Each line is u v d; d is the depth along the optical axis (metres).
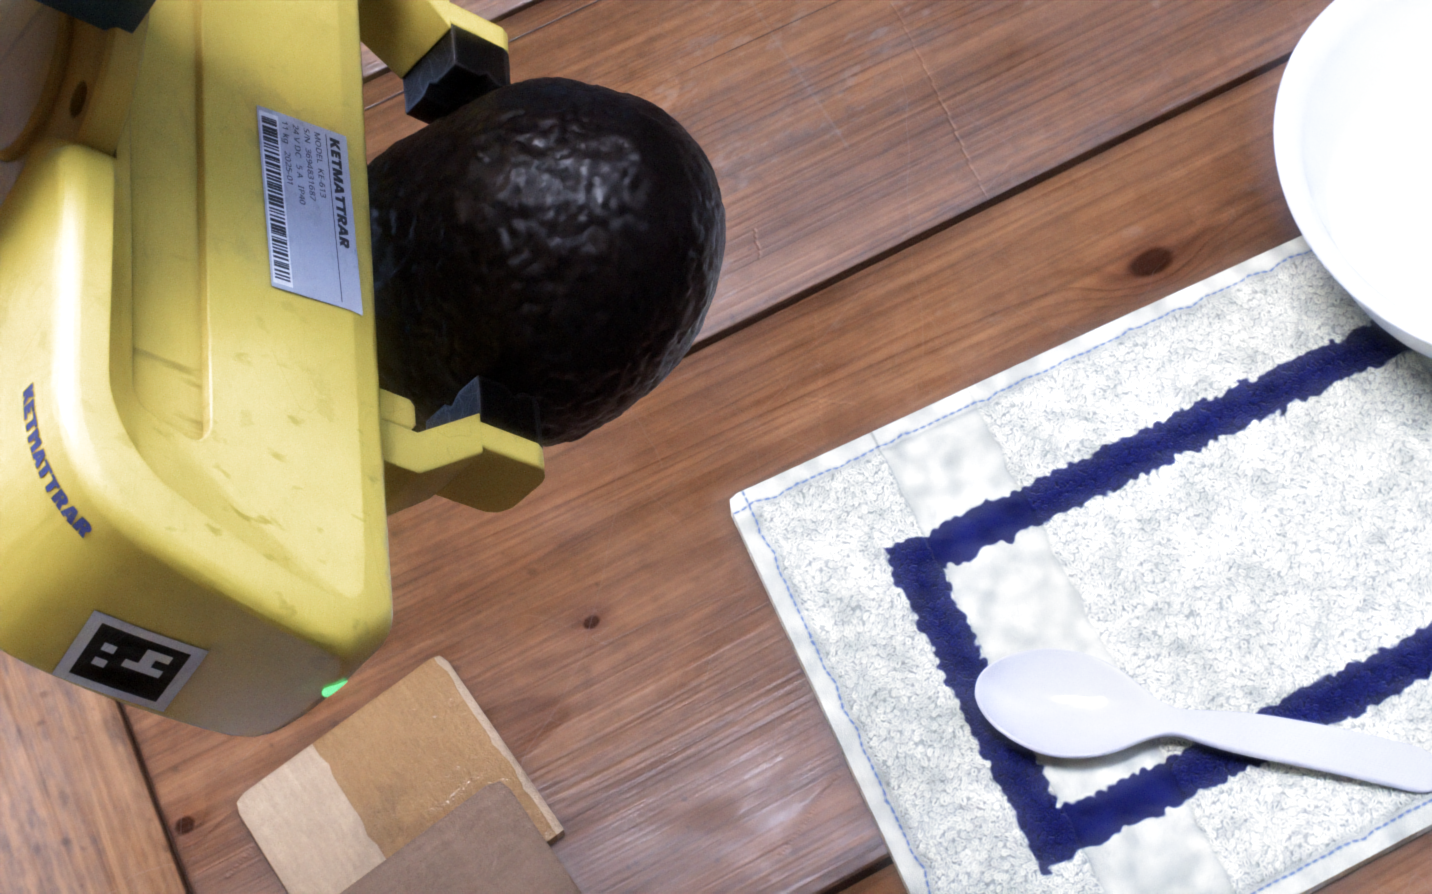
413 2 0.578
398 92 1.040
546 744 0.896
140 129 0.498
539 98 0.557
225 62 0.516
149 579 0.459
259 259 0.501
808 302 0.980
